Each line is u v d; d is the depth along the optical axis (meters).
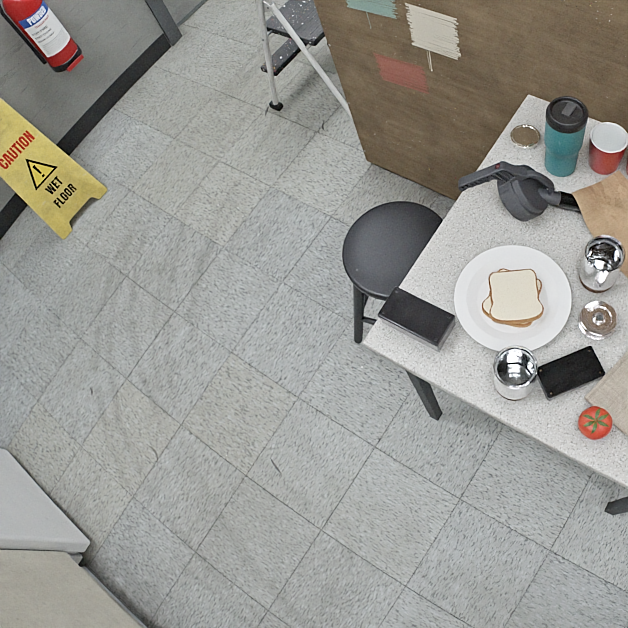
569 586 1.497
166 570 1.614
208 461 1.755
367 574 1.569
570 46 1.139
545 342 1.025
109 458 1.787
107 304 2.046
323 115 2.309
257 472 1.727
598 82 1.183
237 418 1.808
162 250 2.118
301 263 2.024
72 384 1.919
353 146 2.221
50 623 1.132
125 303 2.038
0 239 2.262
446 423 1.736
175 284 2.047
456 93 1.499
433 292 1.108
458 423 1.732
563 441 0.965
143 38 2.480
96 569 1.627
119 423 1.838
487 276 1.107
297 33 1.886
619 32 1.034
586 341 1.035
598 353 1.023
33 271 2.161
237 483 1.717
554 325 1.038
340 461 1.719
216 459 1.756
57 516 1.613
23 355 1.995
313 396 1.815
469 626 1.479
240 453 1.757
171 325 1.977
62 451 1.812
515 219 1.156
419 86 1.560
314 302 1.954
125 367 1.926
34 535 1.390
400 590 1.541
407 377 1.810
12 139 1.880
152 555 1.637
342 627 1.508
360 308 1.663
